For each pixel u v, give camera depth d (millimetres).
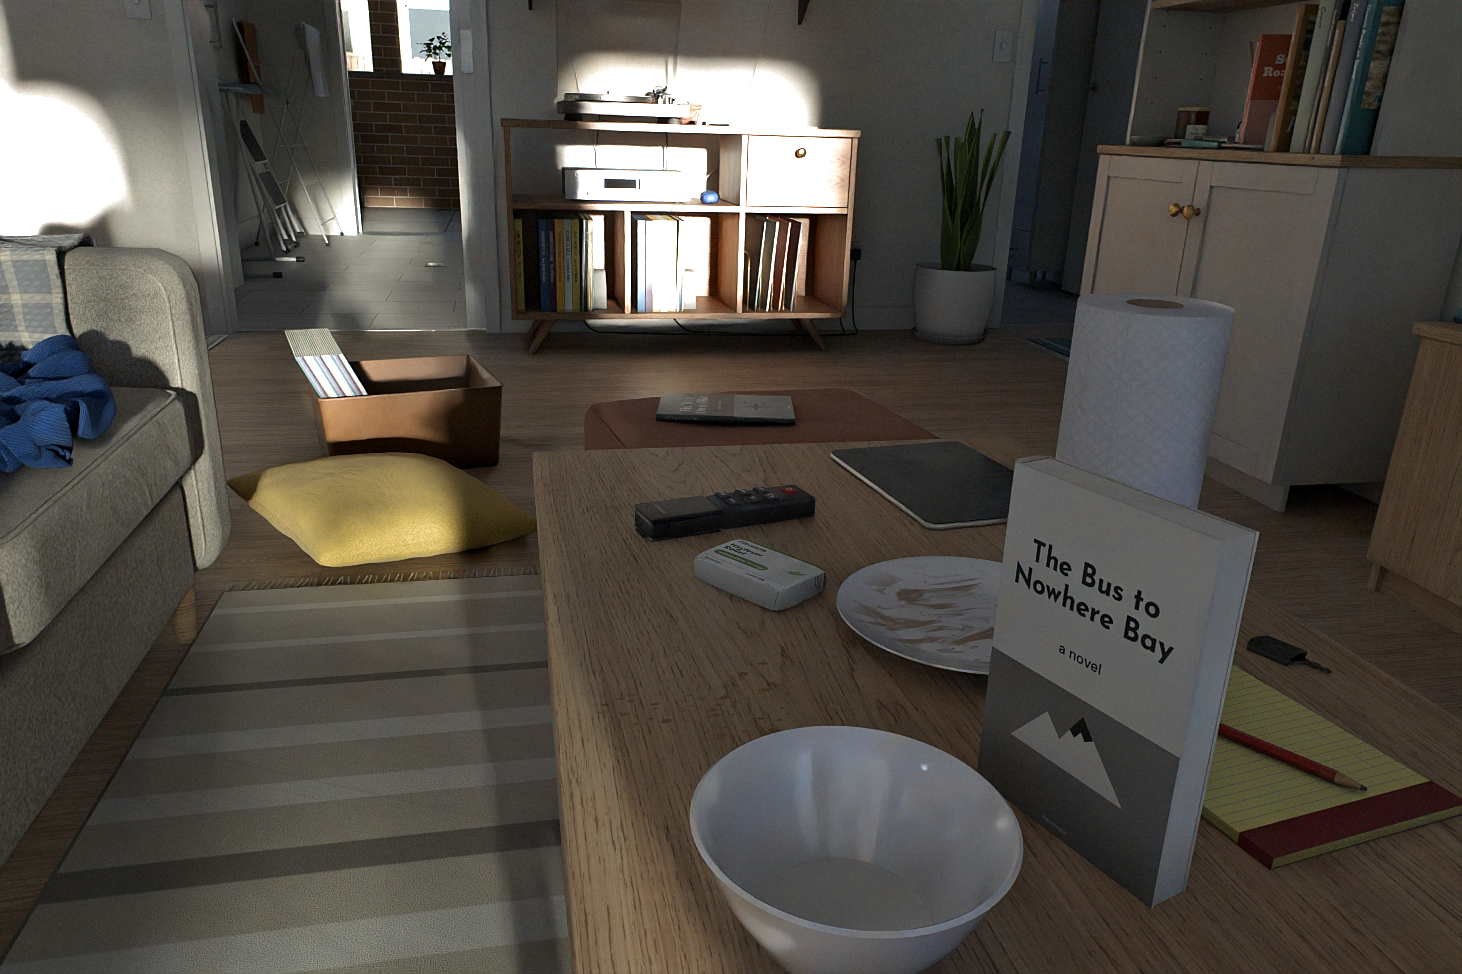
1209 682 490
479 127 3770
